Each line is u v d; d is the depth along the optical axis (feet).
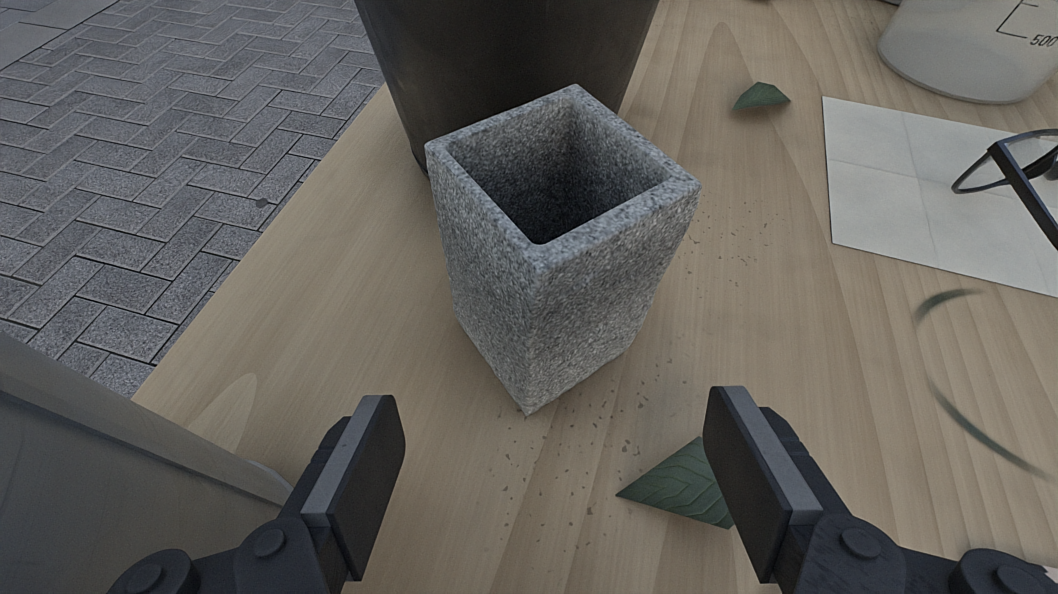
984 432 0.679
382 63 0.748
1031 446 0.667
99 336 3.531
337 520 0.276
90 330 3.560
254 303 0.803
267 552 0.242
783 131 1.095
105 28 6.333
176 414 0.687
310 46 6.050
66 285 3.809
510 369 0.607
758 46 1.325
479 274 0.493
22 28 6.341
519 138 0.529
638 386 0.719
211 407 0.694
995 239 0.898
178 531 0.335
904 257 0.869
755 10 1.456
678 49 1.310
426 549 0.588
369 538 0.321
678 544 0.593
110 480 0.284
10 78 5.636
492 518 0.610
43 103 5.304
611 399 0.706
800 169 1.016
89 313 3.652
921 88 1.208
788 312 0.799
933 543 0.594
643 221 0.422
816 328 0.781
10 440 0.228
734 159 1.034
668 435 0.675
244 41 6.121
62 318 3.624
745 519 0.304
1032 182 0.995
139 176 4.580
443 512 0.613
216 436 0.669
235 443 0.663
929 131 1.096
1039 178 1.003
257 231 4.185
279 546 0.245
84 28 6.335
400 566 0.577
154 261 3.958
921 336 0.773
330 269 0.847
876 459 0.656
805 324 0.785
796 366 0.740
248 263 0.854
